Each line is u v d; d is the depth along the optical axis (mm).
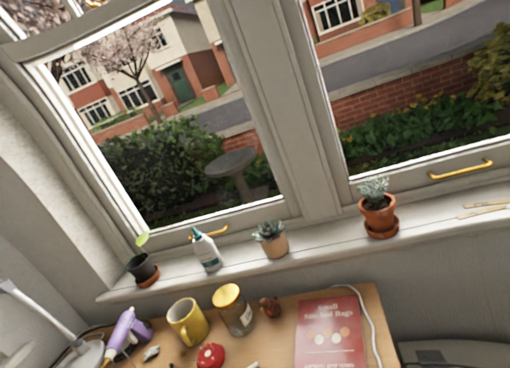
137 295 910
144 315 1011
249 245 902
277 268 788
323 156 775
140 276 895
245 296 905
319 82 711
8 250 918
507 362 789
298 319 722
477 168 718
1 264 898
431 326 864
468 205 707
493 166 750
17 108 824
